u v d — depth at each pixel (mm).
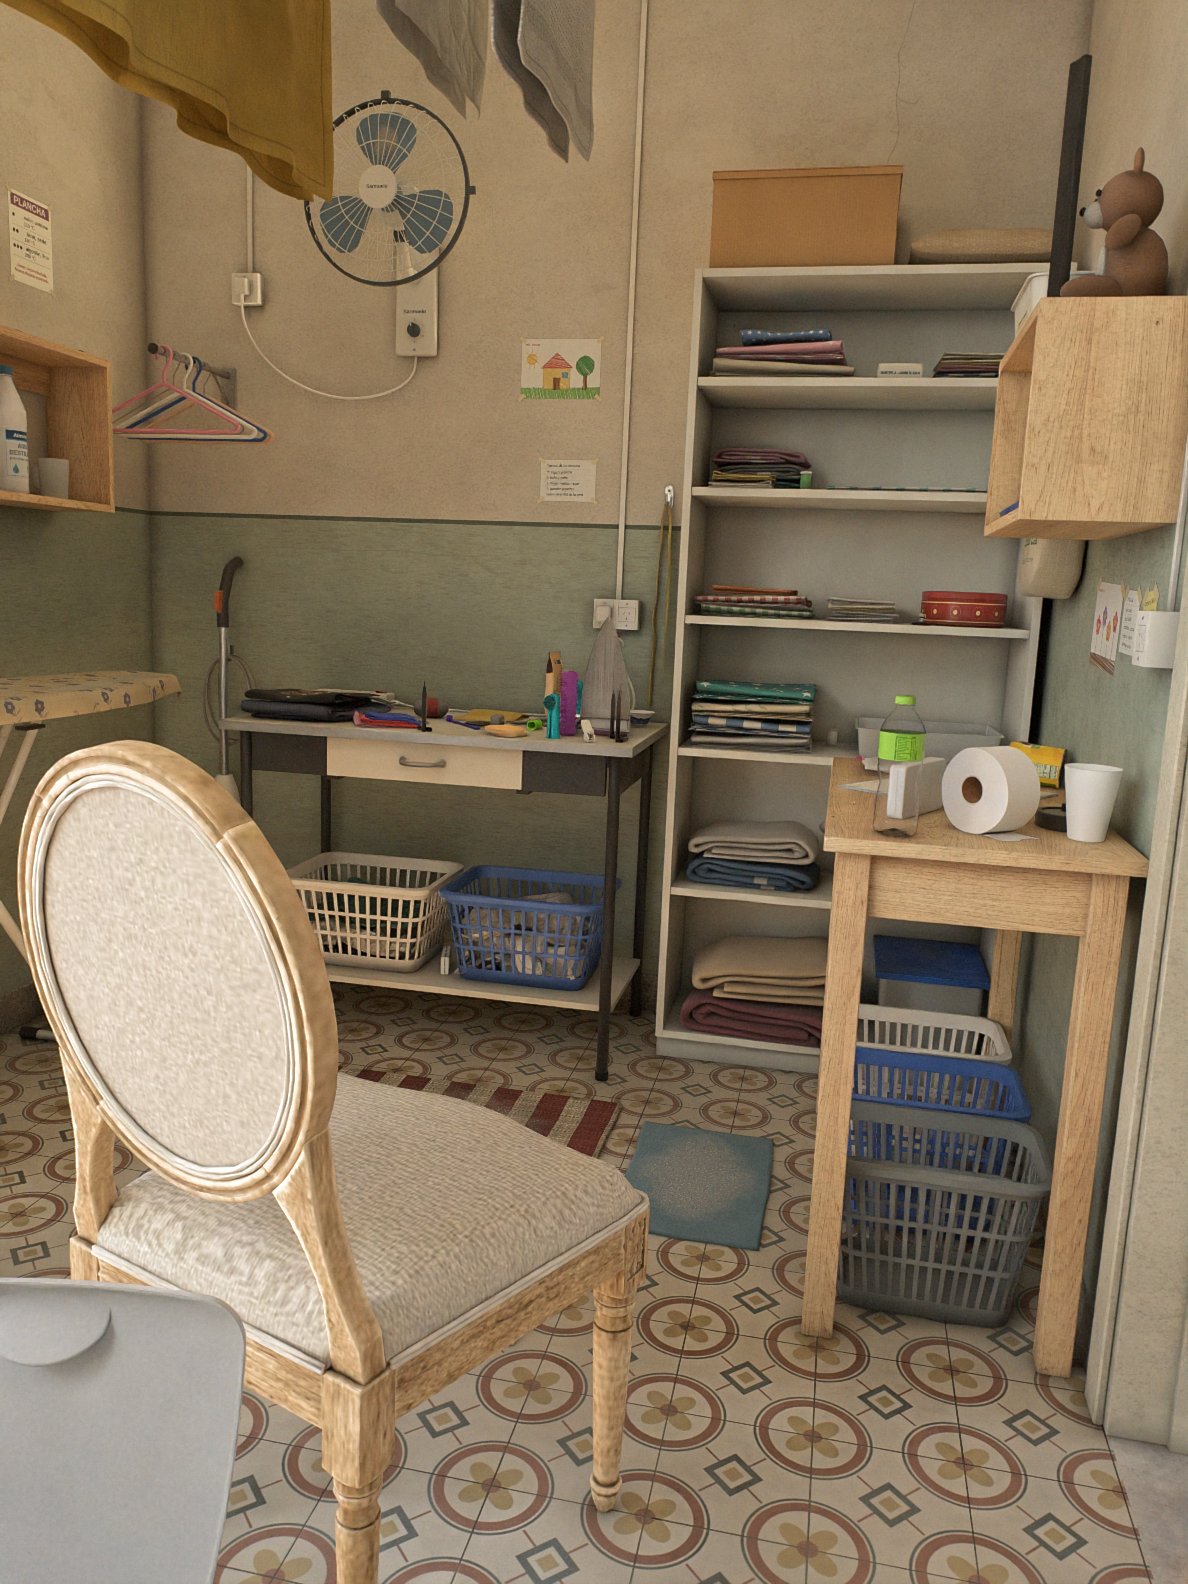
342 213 2864
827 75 2802
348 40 3026
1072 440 1647
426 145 3026
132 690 2647
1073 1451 1609
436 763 2702
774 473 2784
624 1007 3269
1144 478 1635
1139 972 1598
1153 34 2022
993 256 2497
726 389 2681
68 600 3026
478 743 2668
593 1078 2782
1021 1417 1673
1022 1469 1571
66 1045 1200
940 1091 2283
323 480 3223
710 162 2887
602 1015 2741
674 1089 2738
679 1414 1650
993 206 2771
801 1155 2437
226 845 968
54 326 2897
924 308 2800
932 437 2861
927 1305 1886
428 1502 1473
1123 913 1641
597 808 3203
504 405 3087
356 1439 1073
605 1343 1414
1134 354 1614
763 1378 1734
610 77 2906
